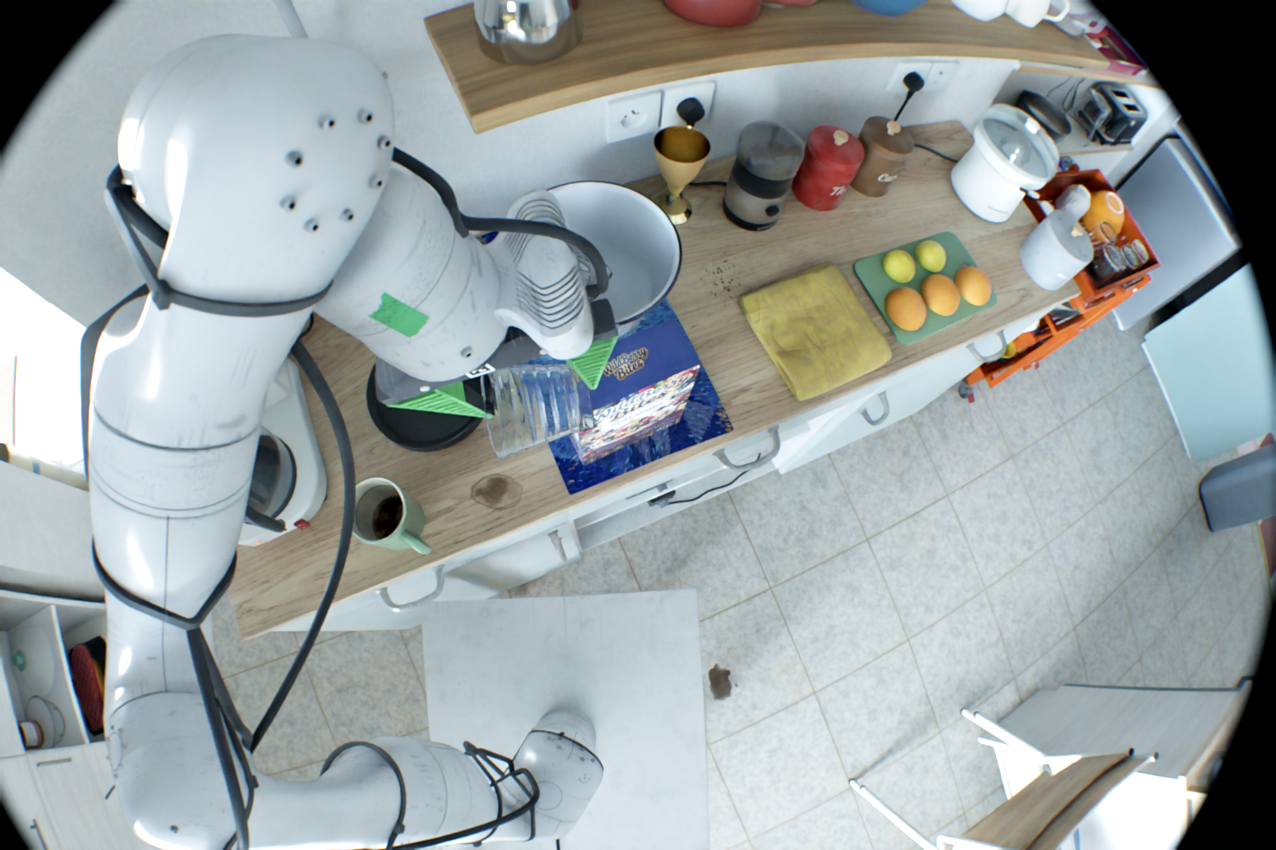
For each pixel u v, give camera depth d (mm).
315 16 419
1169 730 841
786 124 894
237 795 188
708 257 888
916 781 1522
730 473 1627
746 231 901
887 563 1677
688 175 779
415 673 1611
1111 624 1609
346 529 295
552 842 832
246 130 107
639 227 819
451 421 813
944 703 1576
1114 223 1106
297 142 116
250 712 1569
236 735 262
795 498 1721
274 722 1565
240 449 179
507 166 783
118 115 381
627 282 871
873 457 1749
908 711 1575
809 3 433
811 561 1680
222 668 1598
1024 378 1817
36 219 410
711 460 966
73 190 419
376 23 465
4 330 1917
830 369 833
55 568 1216
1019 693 1573
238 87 103
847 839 1487
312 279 159
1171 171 1227
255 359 162
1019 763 1338
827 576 1670
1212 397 1489
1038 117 1237
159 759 213
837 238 901
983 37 500
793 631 1636
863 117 923
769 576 1672
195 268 122
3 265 419
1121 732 1002
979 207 896
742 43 466
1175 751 757
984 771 1517
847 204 919
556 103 460
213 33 370
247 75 103
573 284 279
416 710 1586
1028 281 896
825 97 842
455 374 299
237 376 159
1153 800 755
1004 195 838
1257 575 1617
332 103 117
